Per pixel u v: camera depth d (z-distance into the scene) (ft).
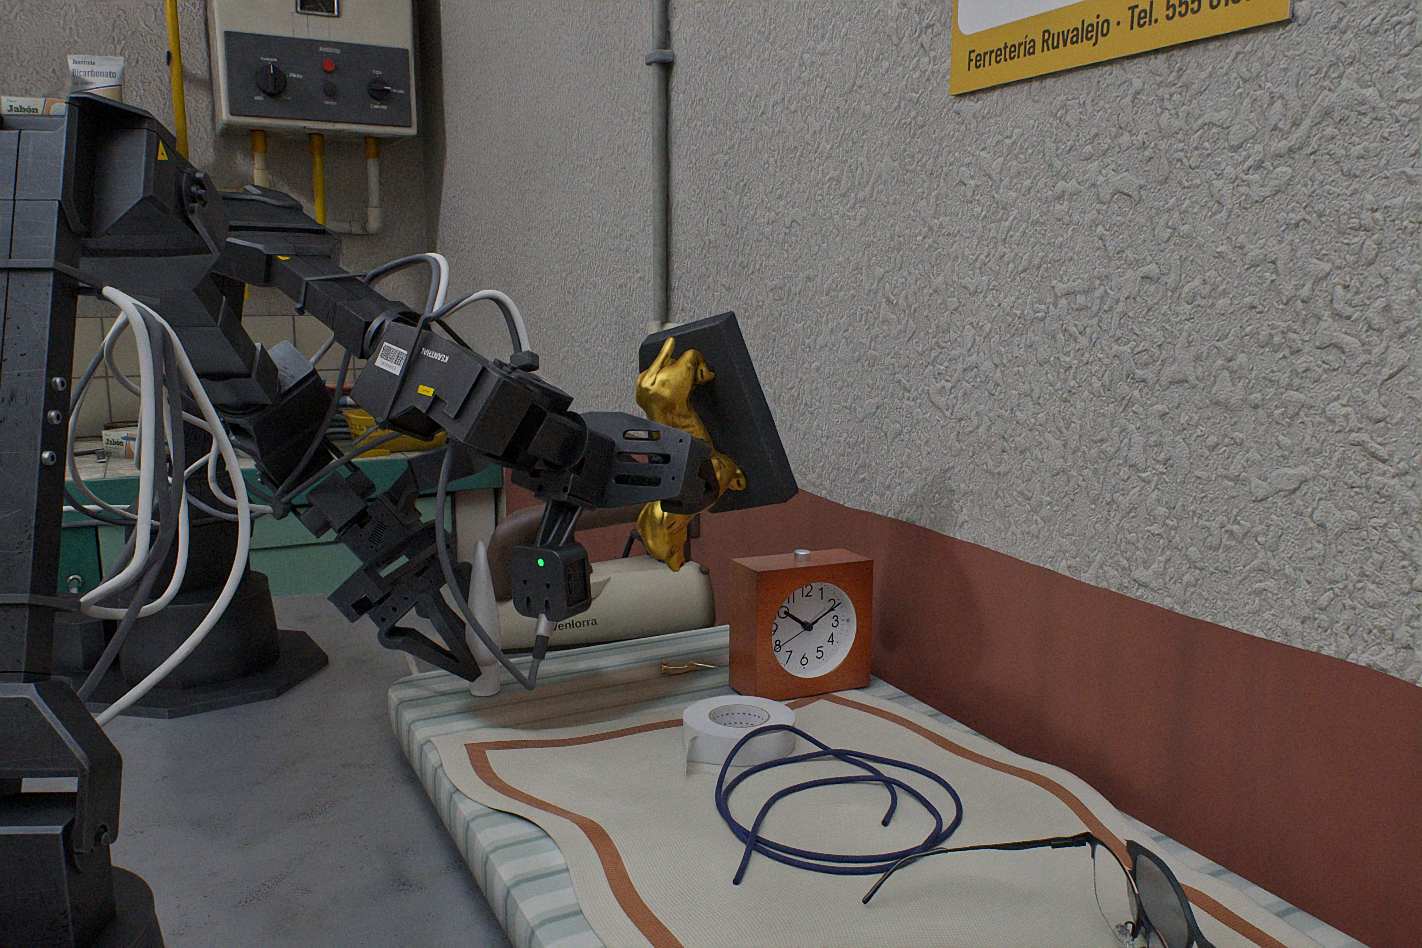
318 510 2.562
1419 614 1.680
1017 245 2.389
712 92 3.580
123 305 1.542
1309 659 1.847
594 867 1.896
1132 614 2.180
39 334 1.510
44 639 1.500
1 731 1.424
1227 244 1.927
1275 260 1.848
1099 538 2.244
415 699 2.659
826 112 3.003
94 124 1.605
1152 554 2.127
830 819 2.068
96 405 6.537
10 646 1.456
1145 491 2.130
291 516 5.653
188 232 1.791
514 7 5.309
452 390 2.078
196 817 2.369
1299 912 1.777
